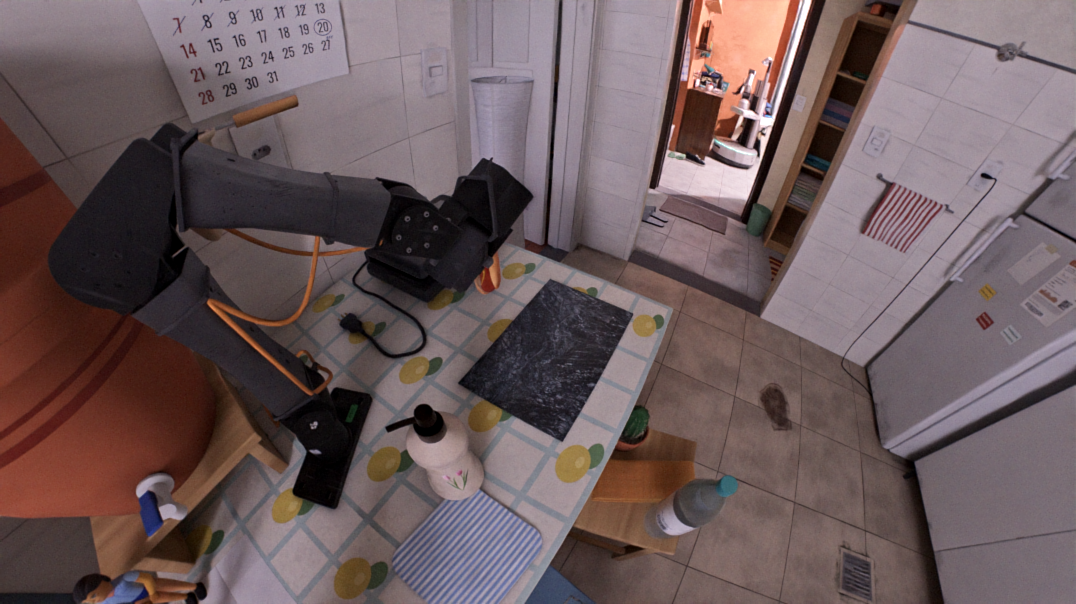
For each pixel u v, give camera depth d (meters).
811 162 1.775
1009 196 0.653
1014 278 0.623
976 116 0.617
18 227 0.105
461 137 0.852
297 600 0.259
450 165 0.882
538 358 0.554
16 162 0.106
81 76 0.180
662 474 0.669
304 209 0.213
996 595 0.424
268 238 0.503
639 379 0.531
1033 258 0.567
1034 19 0.400
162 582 0.195
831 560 0.781
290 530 0.319
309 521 0.334
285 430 0.424
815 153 1.849
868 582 0.698
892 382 1.130
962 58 0.563
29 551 0.209
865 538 0.809
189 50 0.256
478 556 0.331
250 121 0.300
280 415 0.292
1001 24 0.455
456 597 0.292
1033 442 0.495
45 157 0.178
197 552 0.266
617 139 1.601
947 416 0.789
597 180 1.819
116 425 0.166
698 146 3.641
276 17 0.327
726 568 0.832
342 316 0.588
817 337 1.557
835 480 1.004
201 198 0.153
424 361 0.543
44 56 0.148
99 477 0.154
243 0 0.277
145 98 0.242
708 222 2.491
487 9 1.303
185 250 0.193
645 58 1.252
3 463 0.098
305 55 0.399
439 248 0.320
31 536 0.211
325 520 0.339
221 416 0.317
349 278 0.688
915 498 0.876
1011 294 0.625
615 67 1.352
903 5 0.629
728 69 3.906
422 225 0.292
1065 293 0.460
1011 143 0.582
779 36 3.181
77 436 0.138
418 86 0.655
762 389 1.376
